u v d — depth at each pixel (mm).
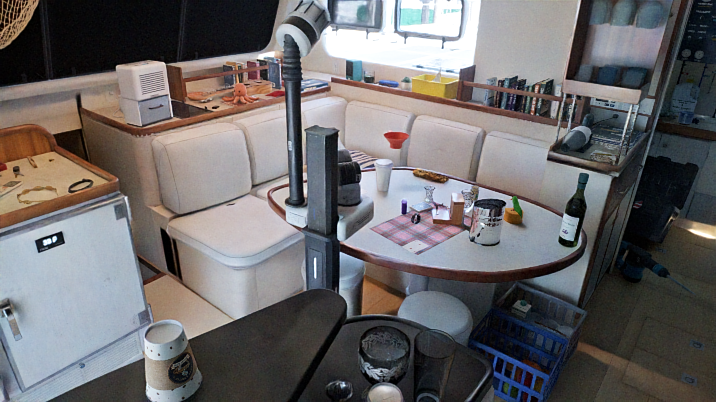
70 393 710
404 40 3326
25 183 1819
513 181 2761
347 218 1627
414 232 1952
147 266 3010
